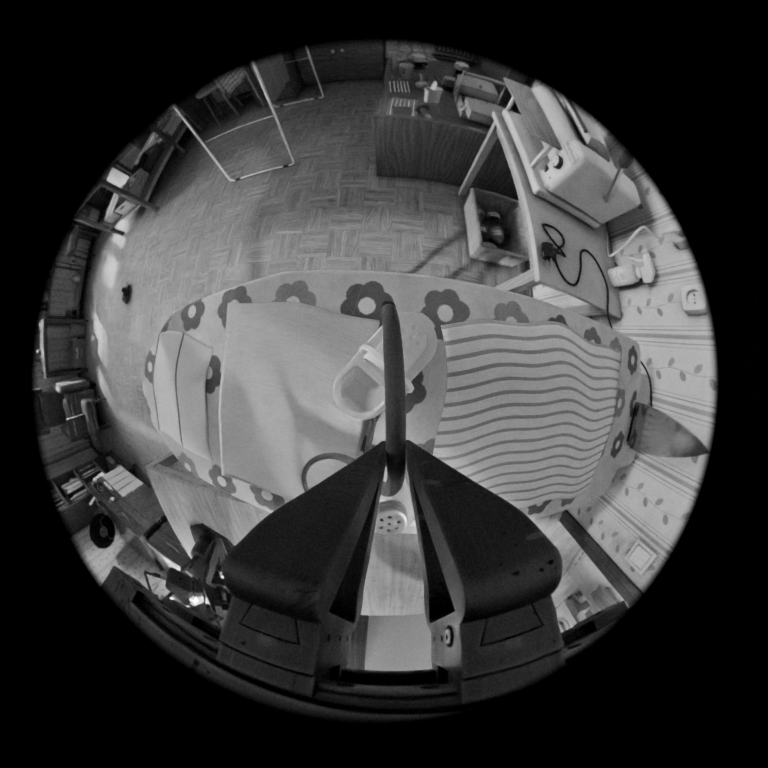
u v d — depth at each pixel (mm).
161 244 1089
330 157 989
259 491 332
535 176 335
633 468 322
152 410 325
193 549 359
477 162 653
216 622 169
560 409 293
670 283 182
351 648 581
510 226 990
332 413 306
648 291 271
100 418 1405
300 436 312
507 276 1076
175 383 312
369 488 64
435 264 1090
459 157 717
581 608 1265
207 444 324
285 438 314
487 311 280
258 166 995
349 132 938
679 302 166
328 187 1034
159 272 1128
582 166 178
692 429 138
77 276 923
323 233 1084
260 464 323
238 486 333
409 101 518
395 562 405
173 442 331
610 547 289
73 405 922
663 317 231
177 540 856
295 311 289
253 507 398
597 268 403
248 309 290
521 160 361
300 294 286
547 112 169
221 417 315
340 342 293
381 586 423
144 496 1042
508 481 312
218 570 244
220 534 423
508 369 288
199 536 426
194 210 1048
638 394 287
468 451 307
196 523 427
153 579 608
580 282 418
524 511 322
